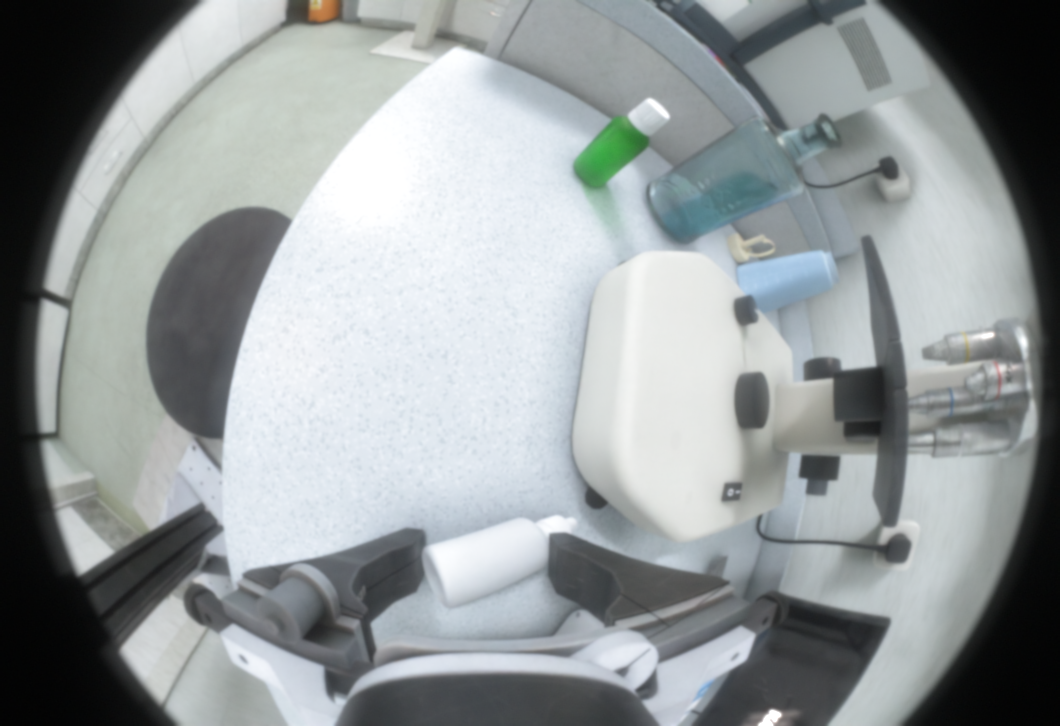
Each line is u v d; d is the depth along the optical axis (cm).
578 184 18.9
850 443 13.8
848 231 25.4
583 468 14.5
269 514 8.5
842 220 26.2
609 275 16.0
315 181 66.1
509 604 13.6
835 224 27.8
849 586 16.2
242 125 42.7
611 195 20.5
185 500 15.4
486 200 15.3
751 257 35.8
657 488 12.8
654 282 13.9
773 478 21.8
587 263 18.3
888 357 6.2
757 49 13.4
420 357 13.0
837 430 15.3
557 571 10.6
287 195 61.0
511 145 16.5
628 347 13.0
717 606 5.1
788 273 24.0
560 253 17.4
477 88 15.6
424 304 13.3
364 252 11.9
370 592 6.8
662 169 25.7
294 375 10.0
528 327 15.9
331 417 10.8
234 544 6.9
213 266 18.1
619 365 13.0
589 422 14.0
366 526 10.9
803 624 13.6
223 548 17.2
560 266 17.3
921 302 14.4
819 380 18.3
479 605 12.8
